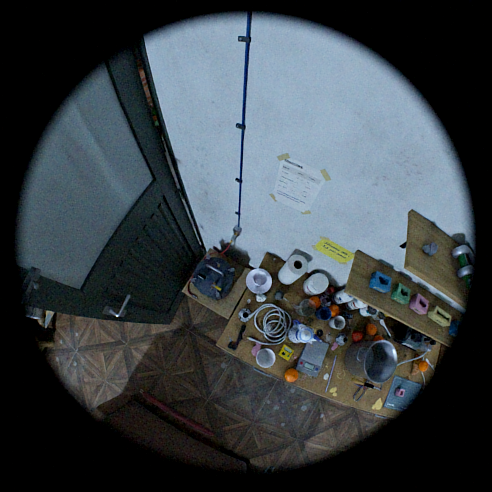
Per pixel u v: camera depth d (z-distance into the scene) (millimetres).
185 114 569
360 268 675
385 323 1001
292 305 1001
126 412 1051
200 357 1625
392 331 979
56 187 401
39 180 341
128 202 729
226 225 1149
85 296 622
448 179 309
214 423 1372
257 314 1009
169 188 954
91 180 514
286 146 508
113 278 781
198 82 444
